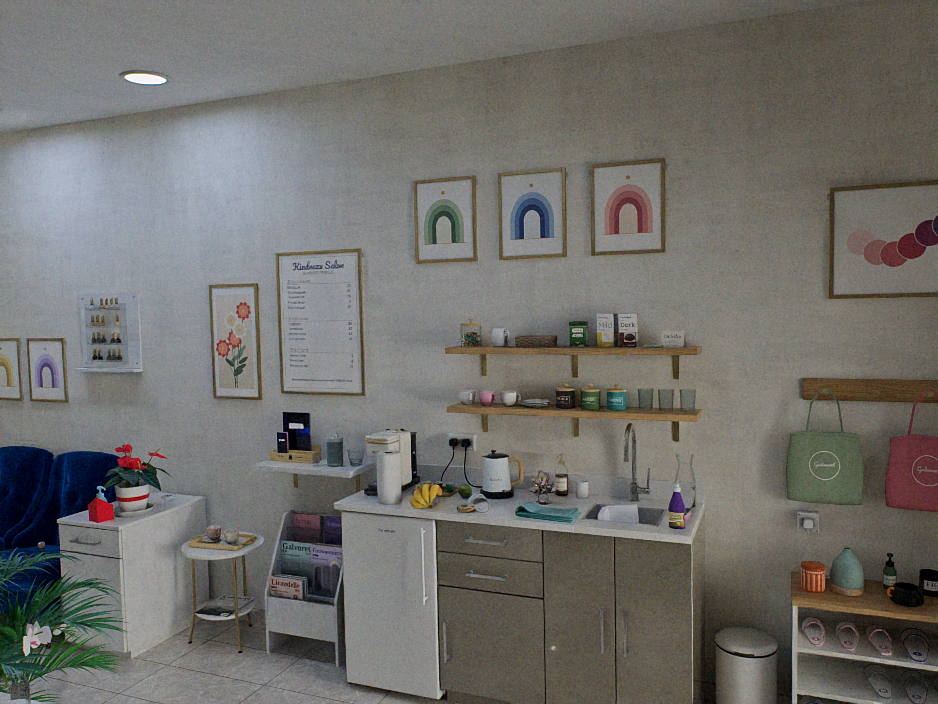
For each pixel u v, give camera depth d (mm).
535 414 3462
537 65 3553
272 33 3240
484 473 3579
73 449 4880
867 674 3060
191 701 3528
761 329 3258
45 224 4840
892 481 3041
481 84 3665
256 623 4384
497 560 3263
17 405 5051
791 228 3187
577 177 3517
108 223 4636
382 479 3476
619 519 3311
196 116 4327
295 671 3796
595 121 3468
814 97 3121
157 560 4102
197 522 4379
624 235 3441
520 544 3218
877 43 3022
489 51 3534
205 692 3608
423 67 3752
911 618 2810
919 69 2974
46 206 4826
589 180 3497
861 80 3052
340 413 4095
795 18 3128
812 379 3179
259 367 4258
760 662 3116
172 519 4201
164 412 4567
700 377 3368
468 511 3320
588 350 3349
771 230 3217
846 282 3111
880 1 3009
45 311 4892
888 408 3095
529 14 3090
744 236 3259
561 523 3128
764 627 3336
